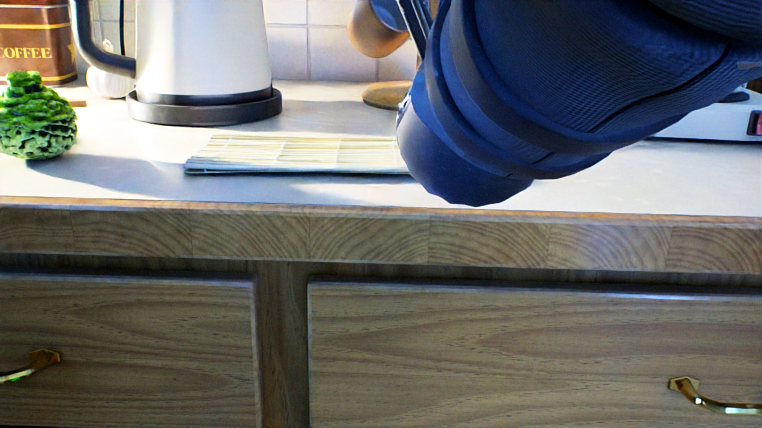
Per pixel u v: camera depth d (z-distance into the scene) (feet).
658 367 1.639
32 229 1.469
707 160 1.962
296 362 1.735
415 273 1.637
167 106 2.214
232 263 1.637
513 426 1.710
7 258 1.645
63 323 1.629
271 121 2.359
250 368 1.664
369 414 1.706
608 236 1.447
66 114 1.756
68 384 1.692
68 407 1.718
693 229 1.437
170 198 1.503
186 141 2.037
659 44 0.291
